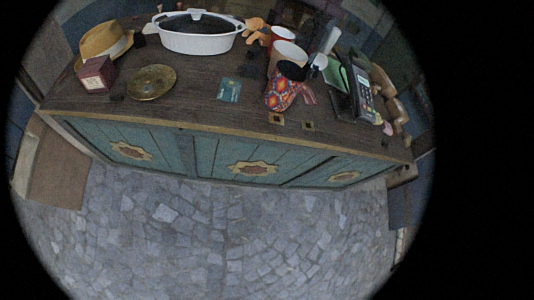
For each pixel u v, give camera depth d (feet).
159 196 3.555
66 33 1.147
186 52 1.510
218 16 1.558
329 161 1.831
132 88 1.256
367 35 4.699
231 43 1.532
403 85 3.275
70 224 2.784
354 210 3.771
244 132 1.243
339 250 3.221
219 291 2.715
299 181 2.806
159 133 1.705
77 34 1.381
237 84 1.398
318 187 3.364
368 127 1.441
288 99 1.167
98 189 3.376
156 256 2.941
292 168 2.307
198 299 2.565
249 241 3.326
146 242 3.059
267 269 3.023
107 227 3.028
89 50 1.181
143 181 3.652
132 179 3.633
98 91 1.231
